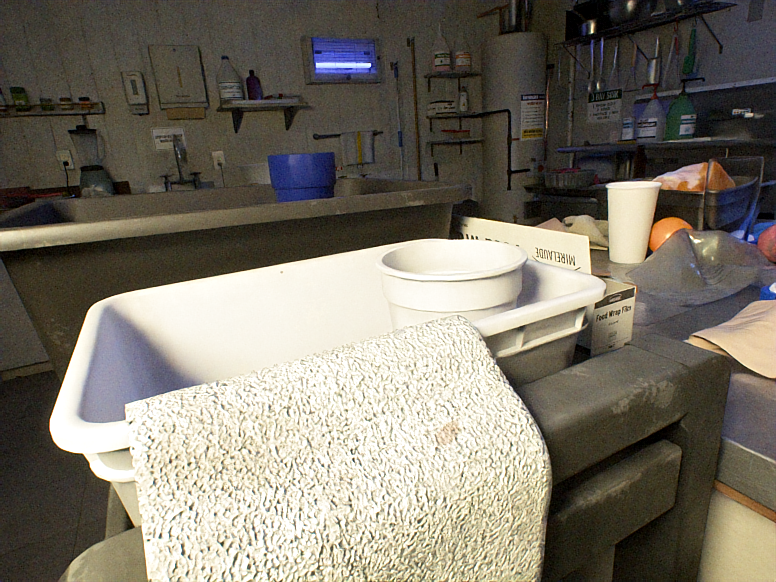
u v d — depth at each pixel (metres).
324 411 0.219
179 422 0.197
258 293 0.457
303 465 0.204
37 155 2.692
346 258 0.495
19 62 2.561
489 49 3.582
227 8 2.964
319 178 3.504
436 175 3.911
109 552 0.193
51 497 1.548
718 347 0.487
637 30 3.114
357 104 3.507
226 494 0.188
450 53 3.769
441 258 0.415
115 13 2.706
